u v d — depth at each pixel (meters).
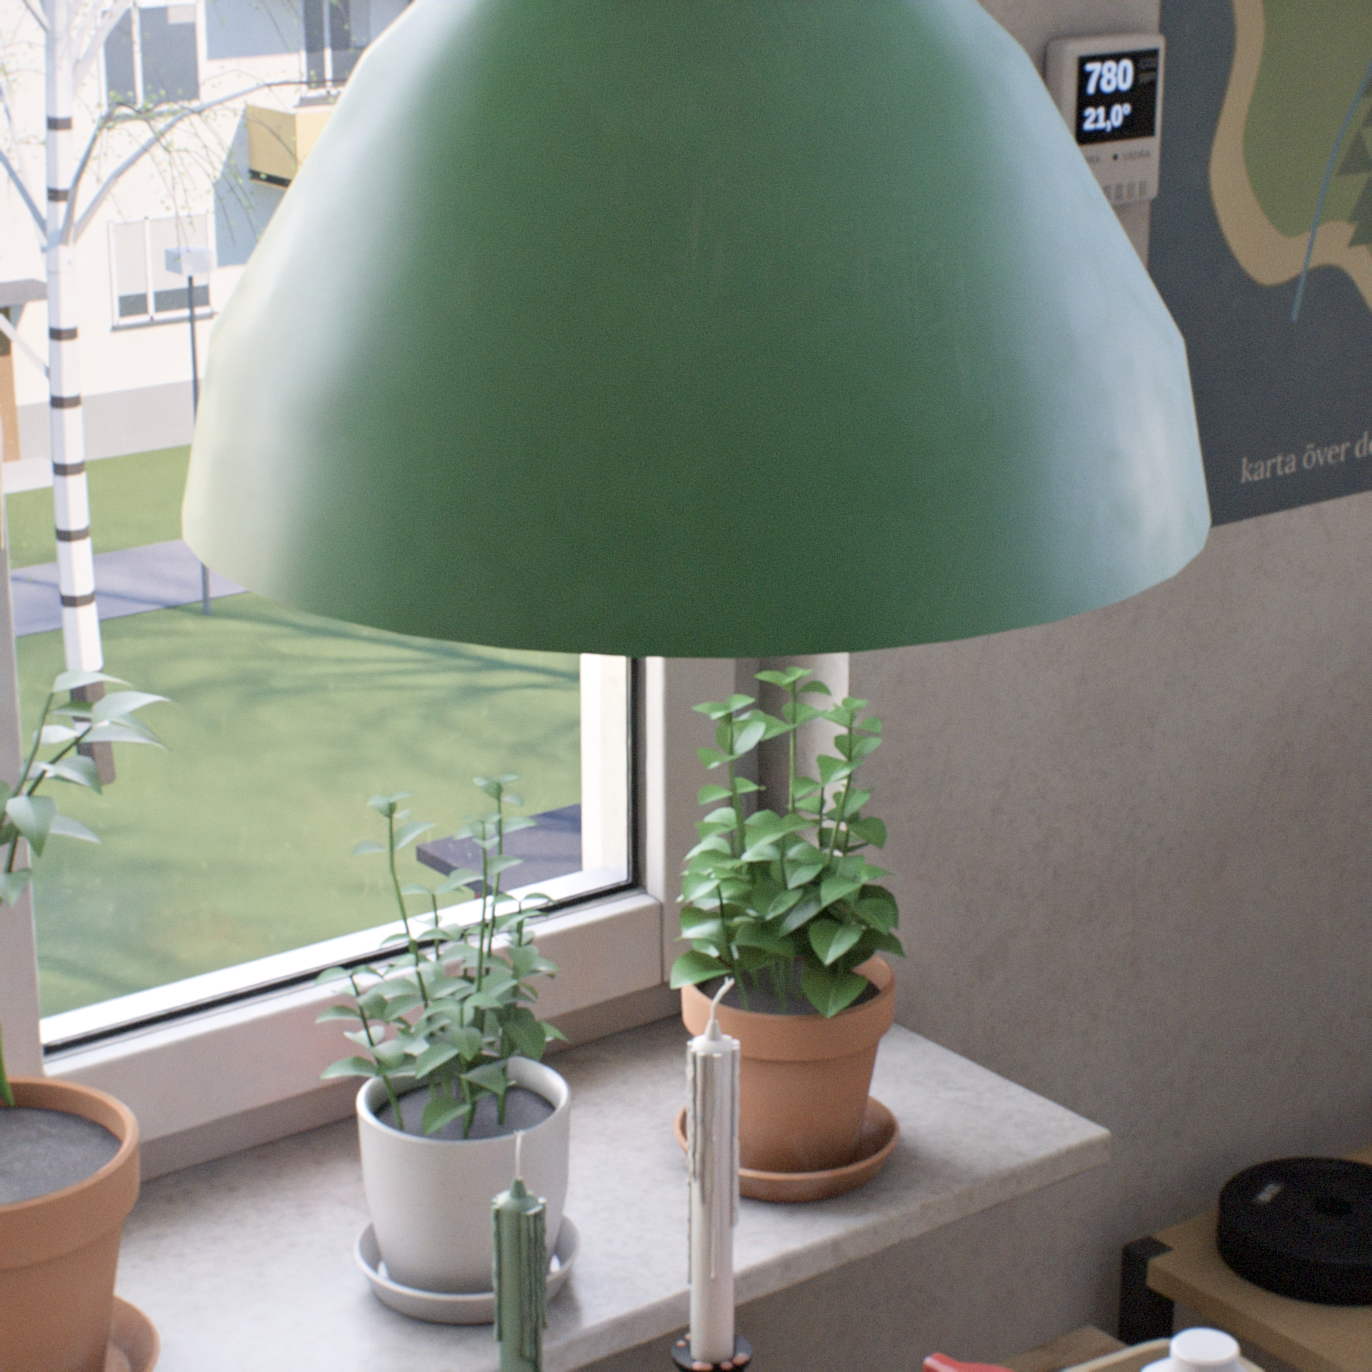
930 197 0.911
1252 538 2.259
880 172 0.905
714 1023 1.572
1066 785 2.204
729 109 0.898
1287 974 2.411
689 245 0.889
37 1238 1.576
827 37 0.916
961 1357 2.289
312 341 0.931
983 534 0.902
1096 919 2.259
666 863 2.084
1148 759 2.250
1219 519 2.231
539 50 0.917
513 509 0.887
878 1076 2.059
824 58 0.912
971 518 0.900
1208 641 2.258
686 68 0.904
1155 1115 2.356
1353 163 2.224
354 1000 1.953
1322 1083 2.473
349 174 0.949
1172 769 2.269
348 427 0.912
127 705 1.541
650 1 0.916
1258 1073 2.420
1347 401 2.285
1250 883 2.356
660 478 0.879
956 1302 2.270
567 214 0.896
